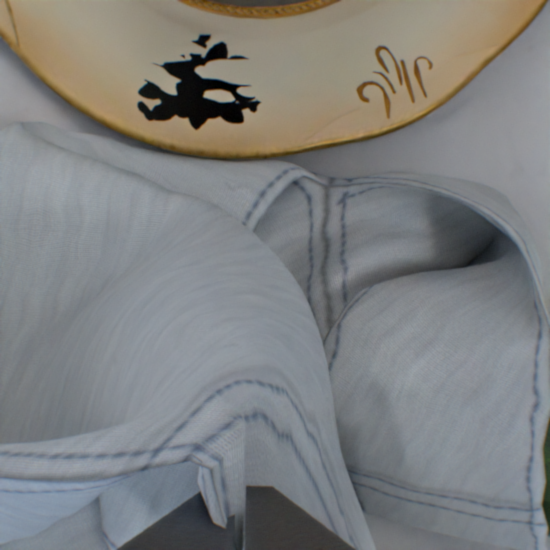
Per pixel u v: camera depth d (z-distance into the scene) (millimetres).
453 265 328
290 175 320
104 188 307
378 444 301
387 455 302
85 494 156
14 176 309
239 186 317
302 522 124
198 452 129
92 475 141
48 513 172
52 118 336
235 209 316
